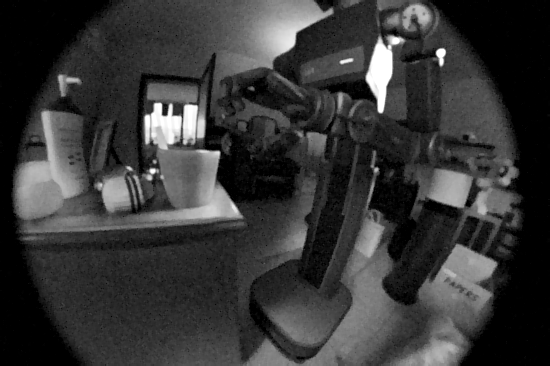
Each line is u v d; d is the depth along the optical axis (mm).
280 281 708
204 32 1516
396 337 525
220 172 2329
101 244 137
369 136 196
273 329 488
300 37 340
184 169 194
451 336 186
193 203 225
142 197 181
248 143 421
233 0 1008
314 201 623
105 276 147
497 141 973
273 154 472
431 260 635
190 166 196
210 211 247
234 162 2363
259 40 1750
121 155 1830
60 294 111
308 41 325
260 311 547
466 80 1142
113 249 147
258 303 571
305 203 2846
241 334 597
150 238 170
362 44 228
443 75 1341
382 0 723
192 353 282
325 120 174
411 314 640
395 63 1598
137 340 197
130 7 797
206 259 219
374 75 268
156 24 1181
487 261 613
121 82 1477
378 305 755
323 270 612
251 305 611
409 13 138
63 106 144
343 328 634
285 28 1454
